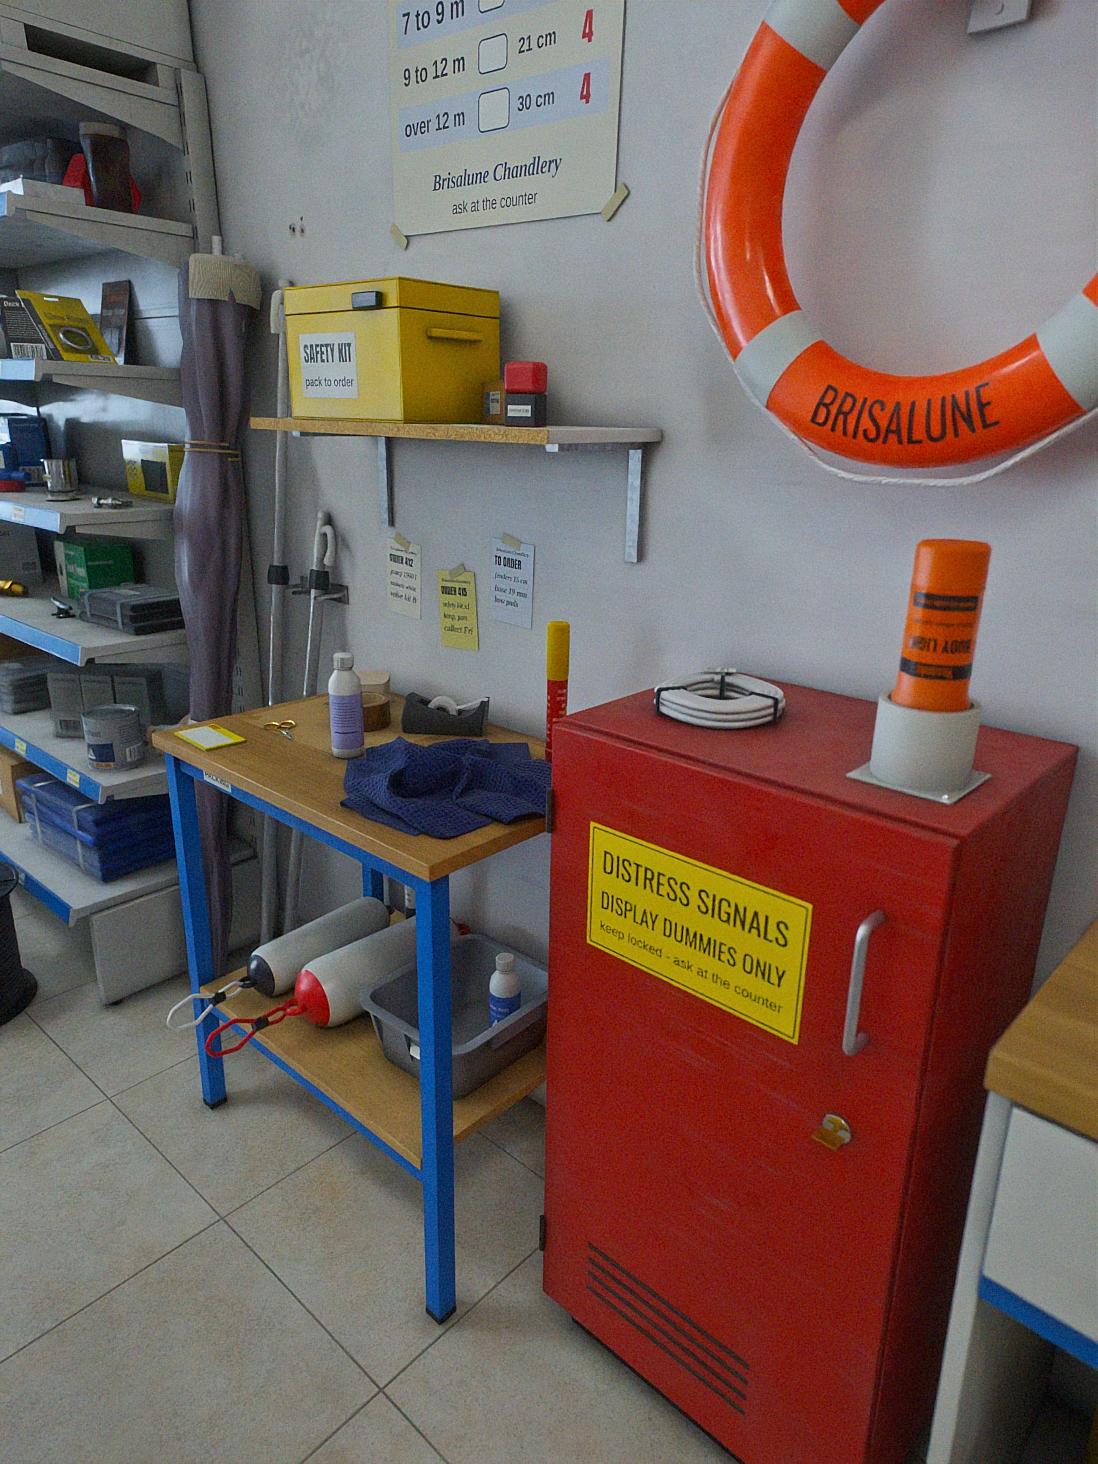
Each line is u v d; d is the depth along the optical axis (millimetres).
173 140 1981
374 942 1791
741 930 1059
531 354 1568
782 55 1080
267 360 2065
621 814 1143
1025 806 1013
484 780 1480
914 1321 1152
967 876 916
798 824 979
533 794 1427
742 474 1357
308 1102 1986
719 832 1049
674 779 1075
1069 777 1126
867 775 1010
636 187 1371
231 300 1918
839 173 1181
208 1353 1474
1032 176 1048
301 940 1855
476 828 1354
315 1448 1347
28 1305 1551
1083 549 1091
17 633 2286
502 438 1310
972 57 1063
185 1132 1905
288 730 1754
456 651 1862
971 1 1054
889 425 1084
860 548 1264
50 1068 2083
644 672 1556
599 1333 1402
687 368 1379
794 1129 1073
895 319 1173
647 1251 1290
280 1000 1827
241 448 2211
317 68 1758
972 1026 1056
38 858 2425
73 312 2054
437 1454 1340
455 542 1793
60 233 2062
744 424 1338
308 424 1599
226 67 1932
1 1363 1463
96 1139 1886
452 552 1805
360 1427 1372
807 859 981
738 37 1229
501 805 1394
